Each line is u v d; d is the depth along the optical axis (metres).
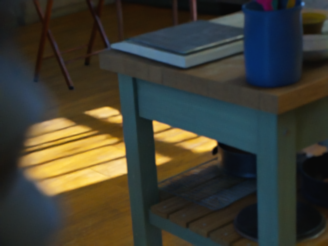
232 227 1.871
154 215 2.043
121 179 3.455
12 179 0.071
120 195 3.303
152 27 6.040
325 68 1.603
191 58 1.700
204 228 1.883
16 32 6.440
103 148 3.822
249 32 1.511
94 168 3.605
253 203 1.974
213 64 1.723
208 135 1.753
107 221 3.095
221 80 1.610
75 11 6.882
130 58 1.849
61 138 4.020
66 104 4.528
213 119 1.722
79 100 4.569
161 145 3.770
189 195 2.009
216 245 1.866
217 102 1.693
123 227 3.032
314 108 1.622
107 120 4.191
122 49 1.896
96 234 3.004
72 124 4.198
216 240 1.843
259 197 1.662
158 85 1.845
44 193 0.078
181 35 1.826
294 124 1.582
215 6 6.165
